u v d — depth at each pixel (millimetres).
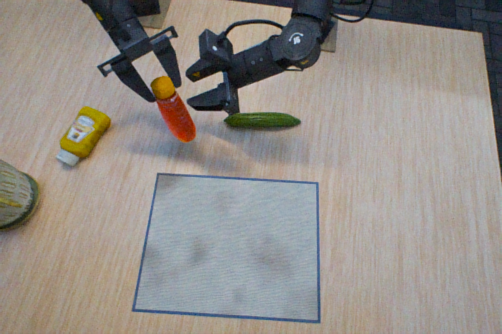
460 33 832
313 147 705
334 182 676
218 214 645
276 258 615
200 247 621
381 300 592
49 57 785
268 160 692
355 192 668
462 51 810
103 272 603
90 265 608
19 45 798
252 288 595
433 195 668
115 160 688
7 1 851
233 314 578
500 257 624
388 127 726
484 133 724
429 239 635
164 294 589
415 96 758
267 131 718
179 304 583
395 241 632
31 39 805
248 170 683
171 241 624
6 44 798
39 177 671
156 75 770
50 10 842
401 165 692
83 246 620
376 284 602
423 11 1860
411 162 695
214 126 721
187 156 693
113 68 482
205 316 578
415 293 597
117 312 579
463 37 827
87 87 755
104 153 693
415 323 579
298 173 682
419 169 689
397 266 615
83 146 656
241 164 688
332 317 580
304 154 699
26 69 771
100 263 609
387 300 592
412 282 604
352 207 656
